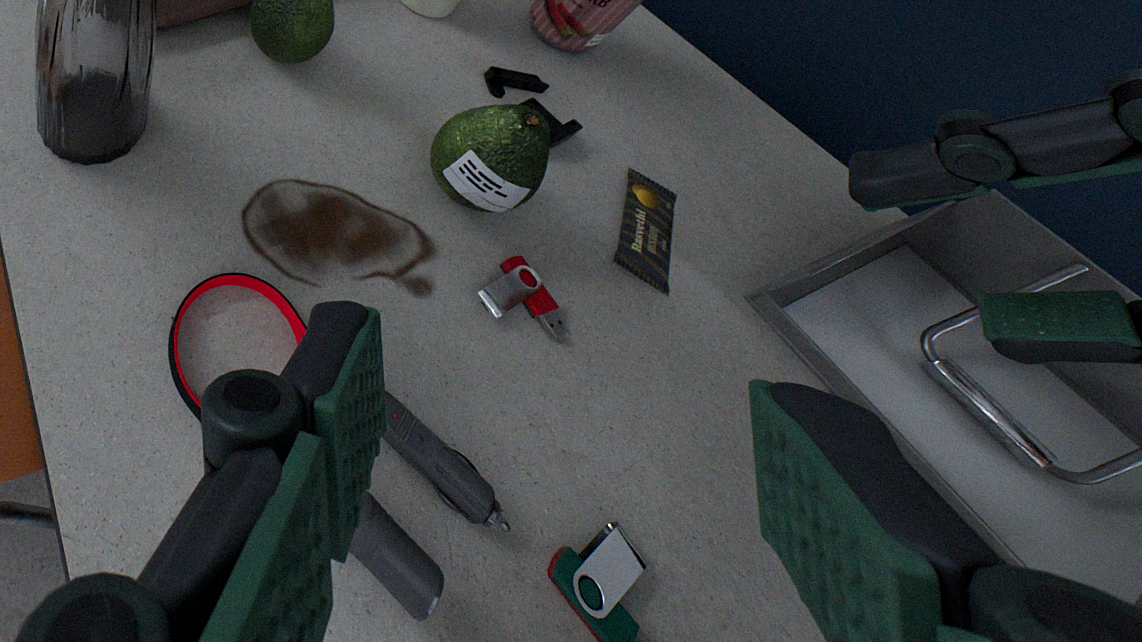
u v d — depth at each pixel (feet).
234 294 1.149
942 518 0.213
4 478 1.614
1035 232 1.301
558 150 1.539
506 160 1.200
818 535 0.240
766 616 0.924
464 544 0.930
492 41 1.810
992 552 0.201
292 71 1.592
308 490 0.245
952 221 1.414
